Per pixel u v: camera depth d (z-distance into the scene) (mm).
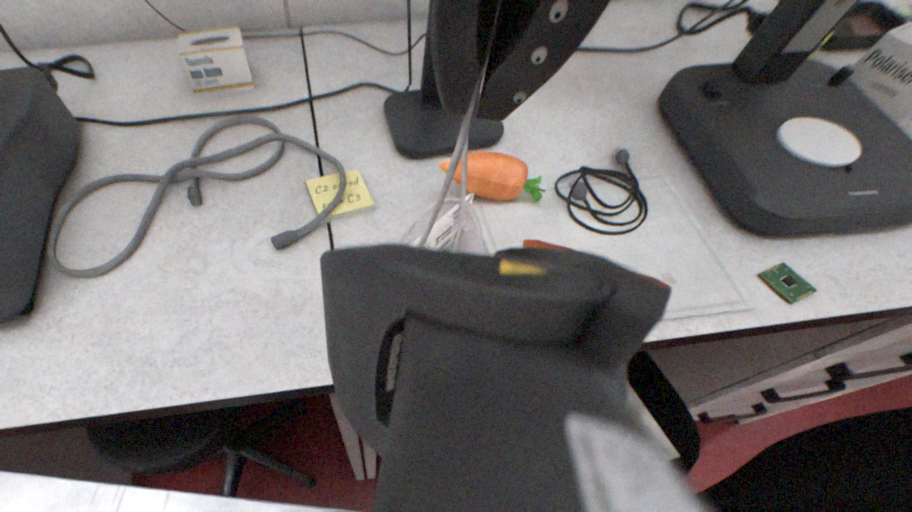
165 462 554
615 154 399
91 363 302
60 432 799
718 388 730
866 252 344
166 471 565
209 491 1013
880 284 330
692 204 370
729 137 359
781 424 1080
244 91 447
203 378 297
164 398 290
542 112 429
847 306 321
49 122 354
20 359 304
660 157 397
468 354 67
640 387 612
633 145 405
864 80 406
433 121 404
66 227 362
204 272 339
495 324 69
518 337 70
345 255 95
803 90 388
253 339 311
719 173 357
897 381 1132
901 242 349
